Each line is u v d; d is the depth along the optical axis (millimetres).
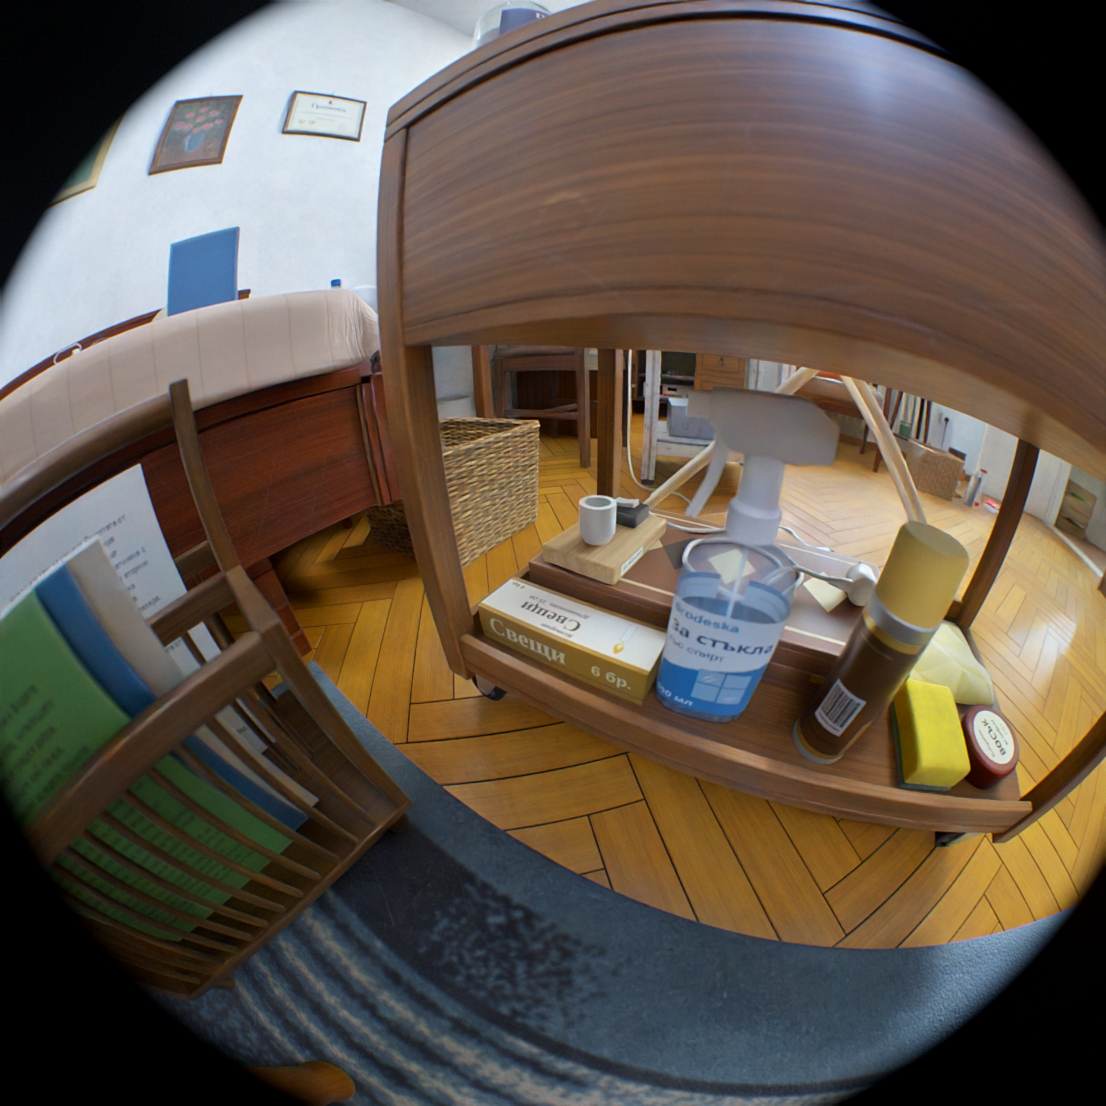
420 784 298
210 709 98
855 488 1144
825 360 202
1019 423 98
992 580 270
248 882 115
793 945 125
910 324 73
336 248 774
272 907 100
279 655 133
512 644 360
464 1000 106
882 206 53
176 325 150
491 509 709
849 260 75
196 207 277
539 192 116
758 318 106
